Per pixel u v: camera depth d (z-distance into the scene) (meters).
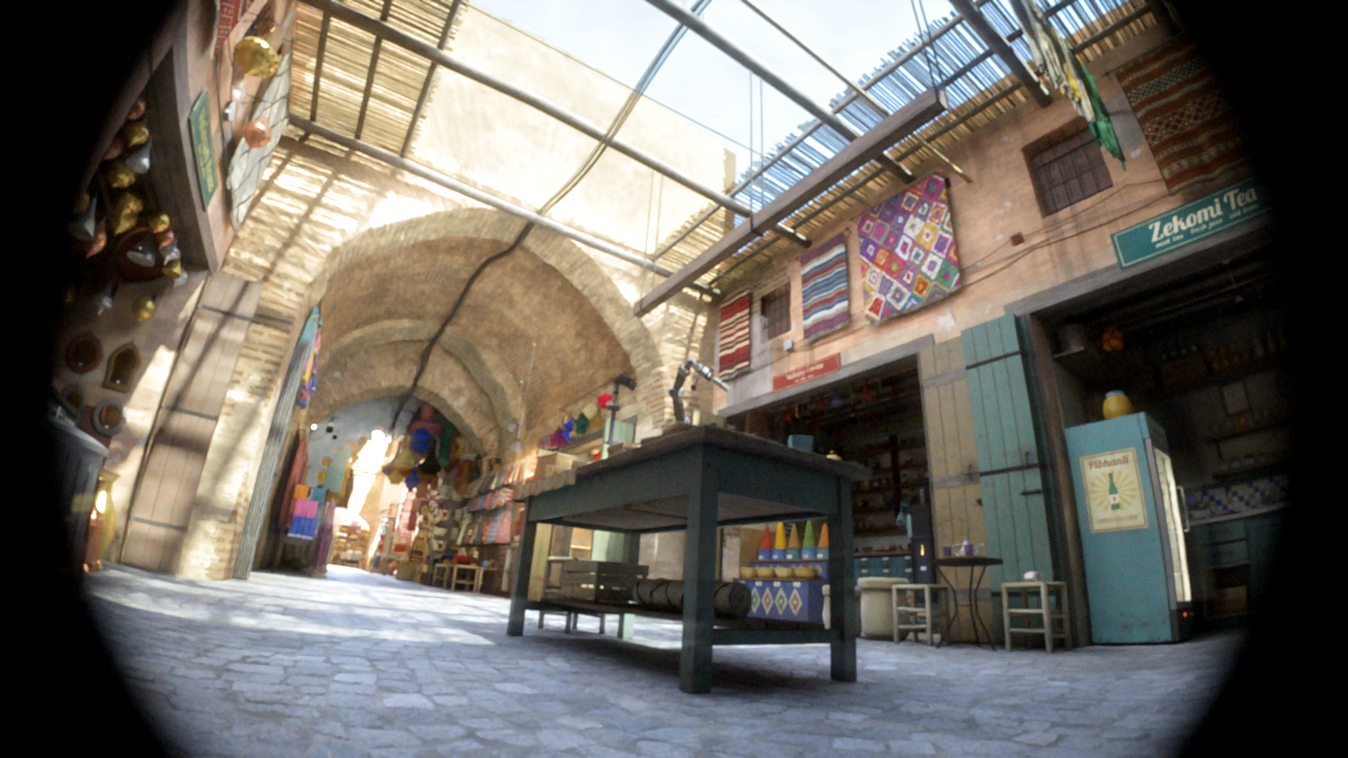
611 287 6.767
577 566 2.790
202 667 1.062
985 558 3.204
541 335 9.843
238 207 4.088
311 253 4.778
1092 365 4.040
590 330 8.694
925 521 5.339
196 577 3.661
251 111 3.752
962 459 4.047
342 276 7.127
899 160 5.069
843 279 5.578
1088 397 4.300
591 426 8.501
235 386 4.166
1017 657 2.669
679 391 2.489
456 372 12.655
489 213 6.063
